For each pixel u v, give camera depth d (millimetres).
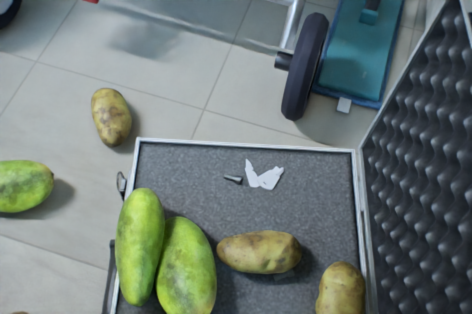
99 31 1081
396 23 1112
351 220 817
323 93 1016
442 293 597
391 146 759
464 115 587
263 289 759
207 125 977
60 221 873
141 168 848
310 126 985
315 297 756
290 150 878
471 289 538
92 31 1080
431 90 680
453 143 599
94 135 957
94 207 888
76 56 1046
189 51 1063
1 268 830
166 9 1118
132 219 723
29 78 1015
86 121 972
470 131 568
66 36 1071
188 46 1070
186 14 1113
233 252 739
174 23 1099
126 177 918
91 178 914
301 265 778
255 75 1040
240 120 986
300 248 756
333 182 849
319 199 833
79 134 957
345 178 853
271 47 1077
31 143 944
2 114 972
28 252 845
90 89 1008
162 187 833
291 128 981
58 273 830
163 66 1042
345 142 970
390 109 782
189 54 1060
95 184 909
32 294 812
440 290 598
